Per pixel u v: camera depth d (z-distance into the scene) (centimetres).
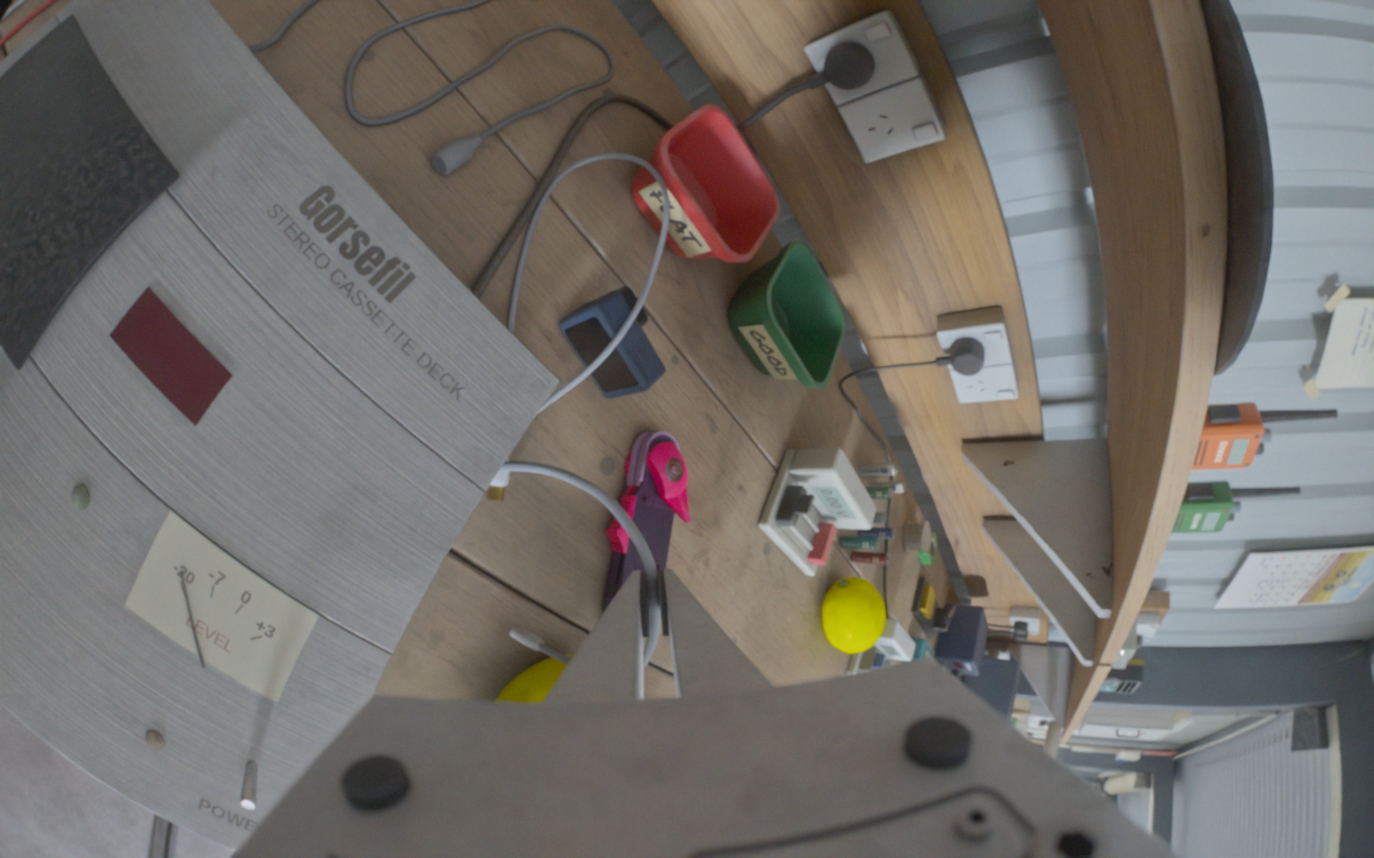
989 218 37.9
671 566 35.5
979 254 41.5
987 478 58.4
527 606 26.2
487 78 23.2
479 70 22.3
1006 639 123.5
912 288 48.4
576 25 28.1
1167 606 76.4
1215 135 7.6
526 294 26.8
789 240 57.3
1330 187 17.0
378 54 17.4
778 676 46.1
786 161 41.7
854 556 58.3
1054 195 39.7
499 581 27.2
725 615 40.0
